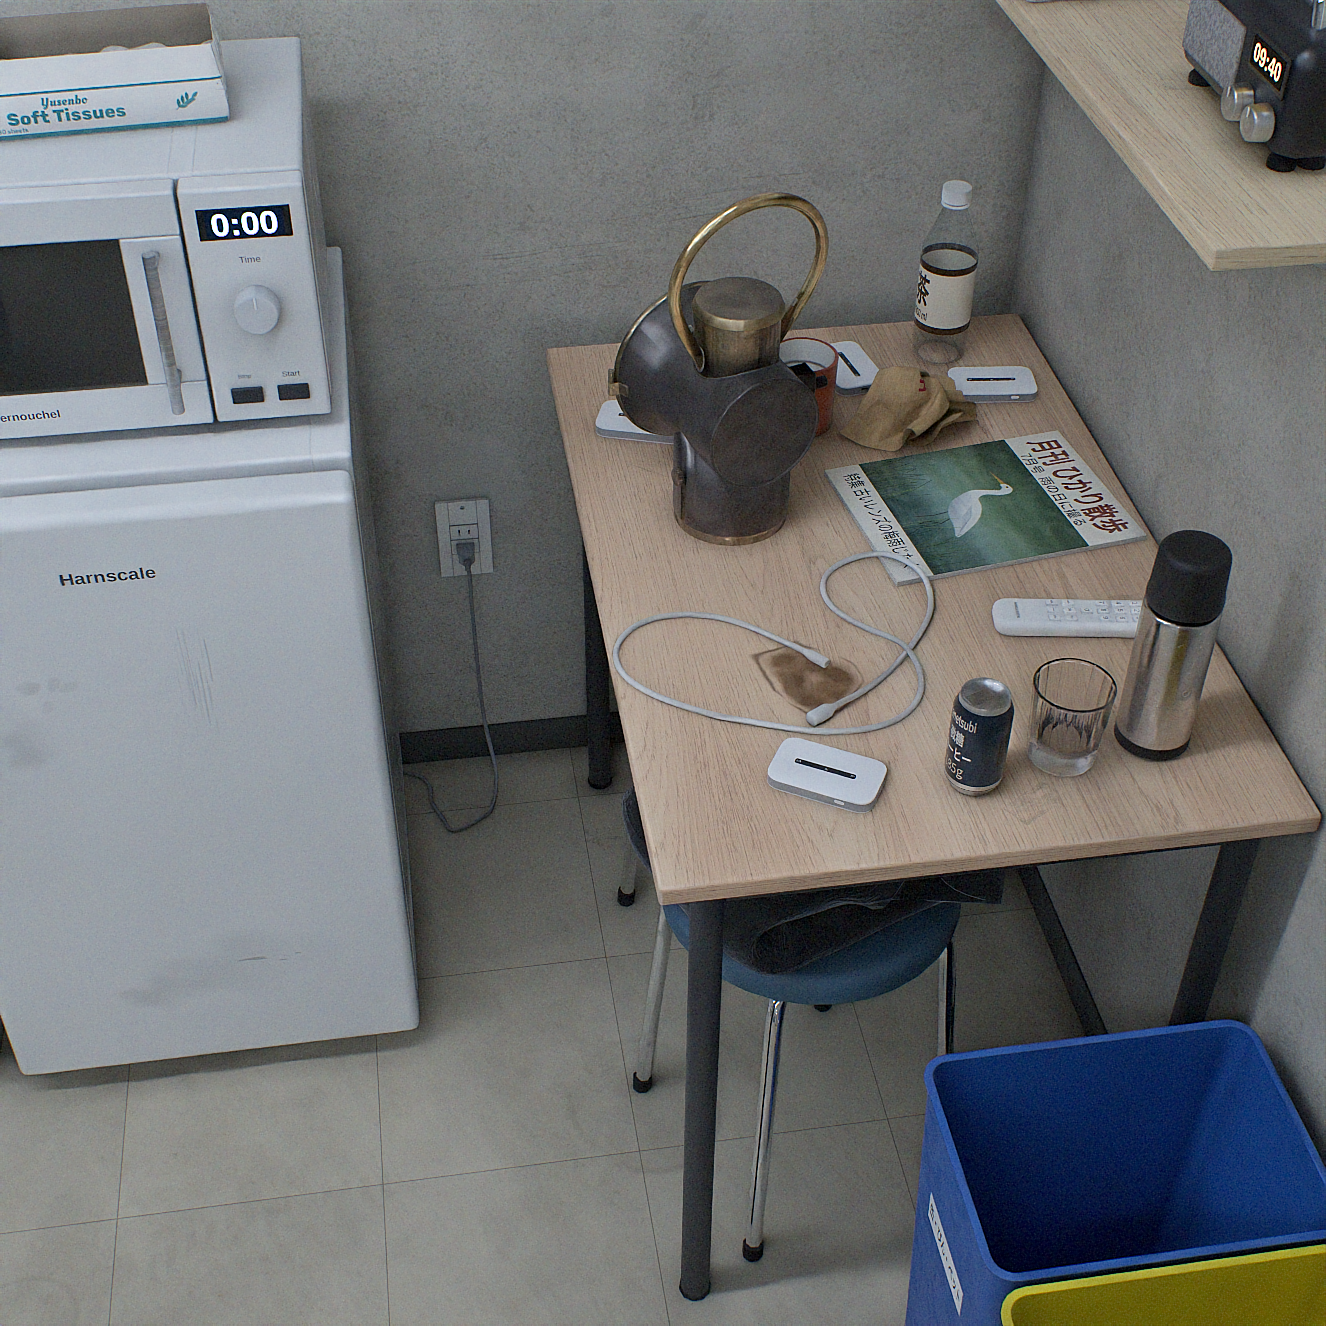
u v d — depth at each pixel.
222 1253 2.067
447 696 2.610
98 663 1.814
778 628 1.815
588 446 2.059
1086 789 1.644
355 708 1.903
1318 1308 1.626
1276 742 1.693
